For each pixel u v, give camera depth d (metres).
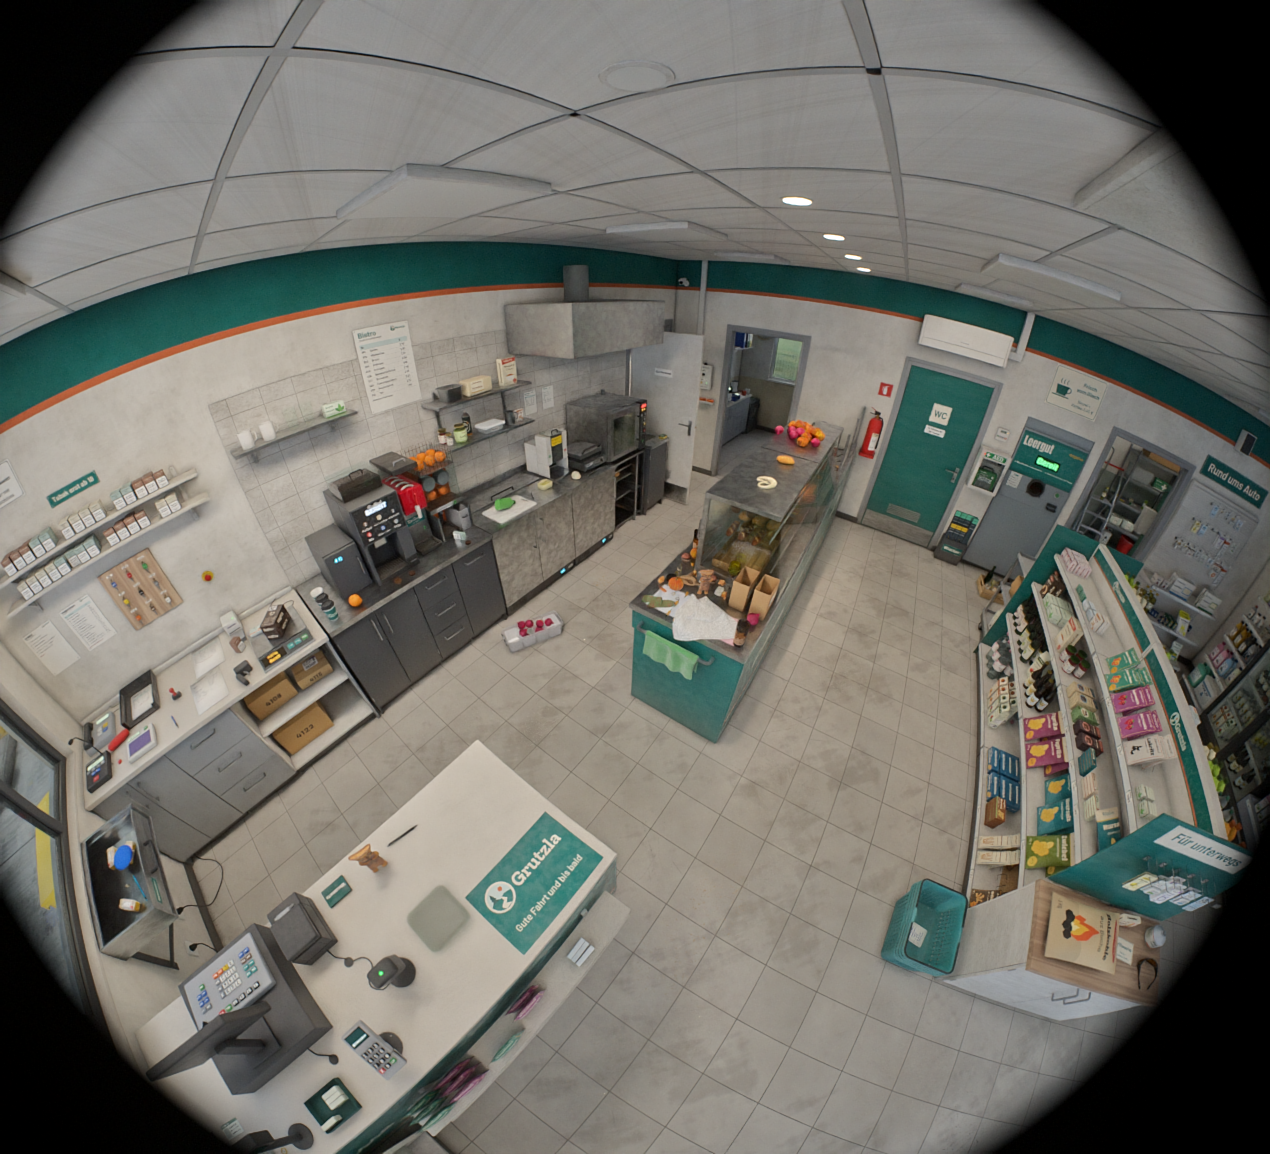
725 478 2.366
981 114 0.340
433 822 1.300
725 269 4.190
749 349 7.008
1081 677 1.671
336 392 2.164
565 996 1.017
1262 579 1.488
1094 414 2.529
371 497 2.192
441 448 2.828
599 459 3.834
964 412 3.422
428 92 0.462
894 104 0.416
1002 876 1.467
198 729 1.496
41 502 0.960
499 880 1.155
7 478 0.776
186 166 0.397
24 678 0.926
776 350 6.798
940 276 2.284
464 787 1.424
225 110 0.298
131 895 0.805
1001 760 1.989
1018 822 1.690
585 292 3.105
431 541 2.796
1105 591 1.783
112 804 1.088
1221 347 0.644
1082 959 0.661
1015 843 1.484
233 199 0.661
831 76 0.387
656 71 0.447
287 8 0.159
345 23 0.225
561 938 1.160
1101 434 2.552
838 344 3.914
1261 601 1.372
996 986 0.946
